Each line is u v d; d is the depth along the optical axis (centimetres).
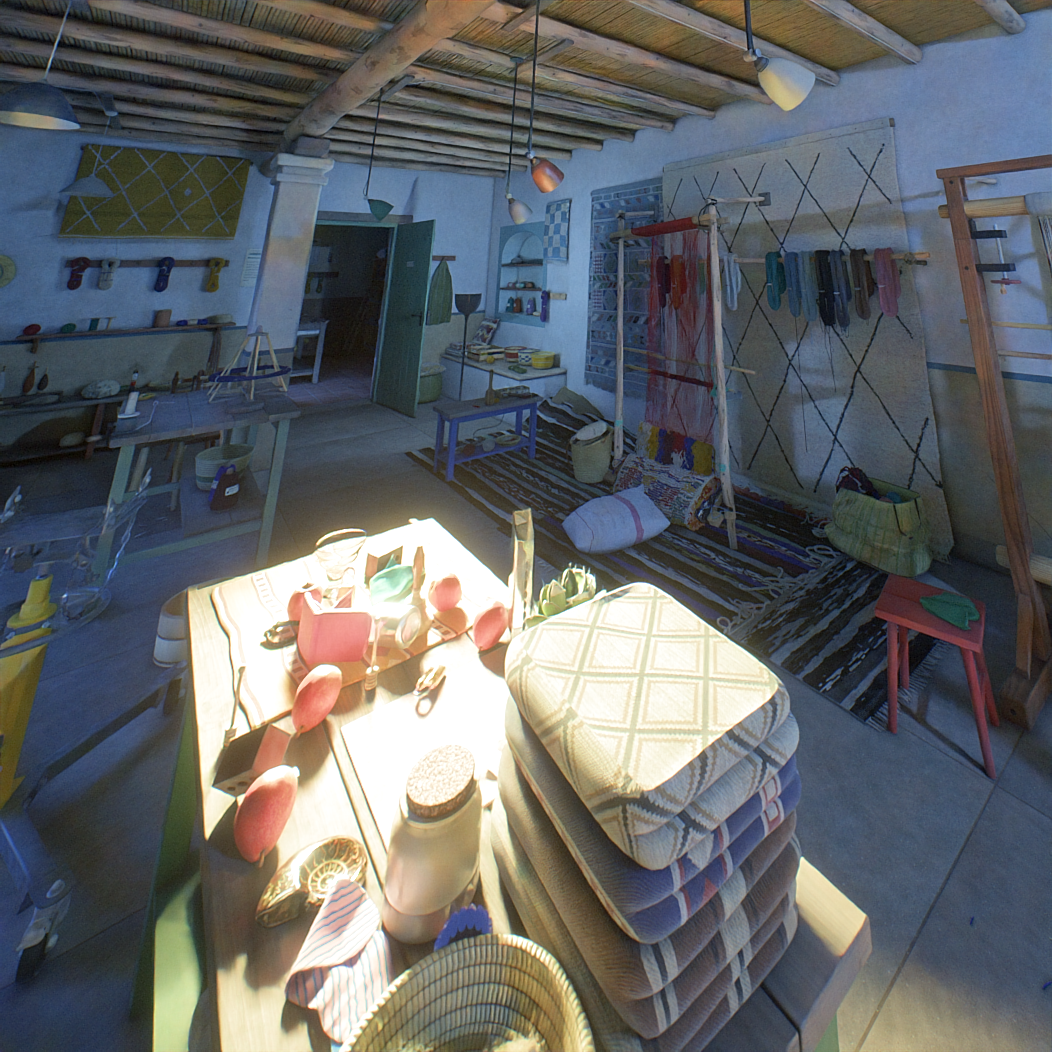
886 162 343.3
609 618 86.4
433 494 365.9
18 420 449.5
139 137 516.0
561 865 62.1
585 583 98.0
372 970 60.5
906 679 193.2
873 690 192.4
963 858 138.2
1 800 146.3
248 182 589.7
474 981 57.9
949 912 126.7
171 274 531.9
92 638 225.4
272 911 65.3
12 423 447.1
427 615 120.9
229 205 568.7
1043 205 220.9
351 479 393.8
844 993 60.9
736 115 452.8
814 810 150.8
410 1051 52.3
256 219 587.1
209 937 65.4
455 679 104.3
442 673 104.4
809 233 375.8
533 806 68.5
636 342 490.8
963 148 314.4
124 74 382.4
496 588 134.5
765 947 61.0
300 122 402.5
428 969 57.5
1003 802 152.4
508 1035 55.3
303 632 113.3
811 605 240.2
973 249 239.7
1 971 118.0
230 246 567.1
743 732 64.9
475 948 59.2
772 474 363.2
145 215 524.4
